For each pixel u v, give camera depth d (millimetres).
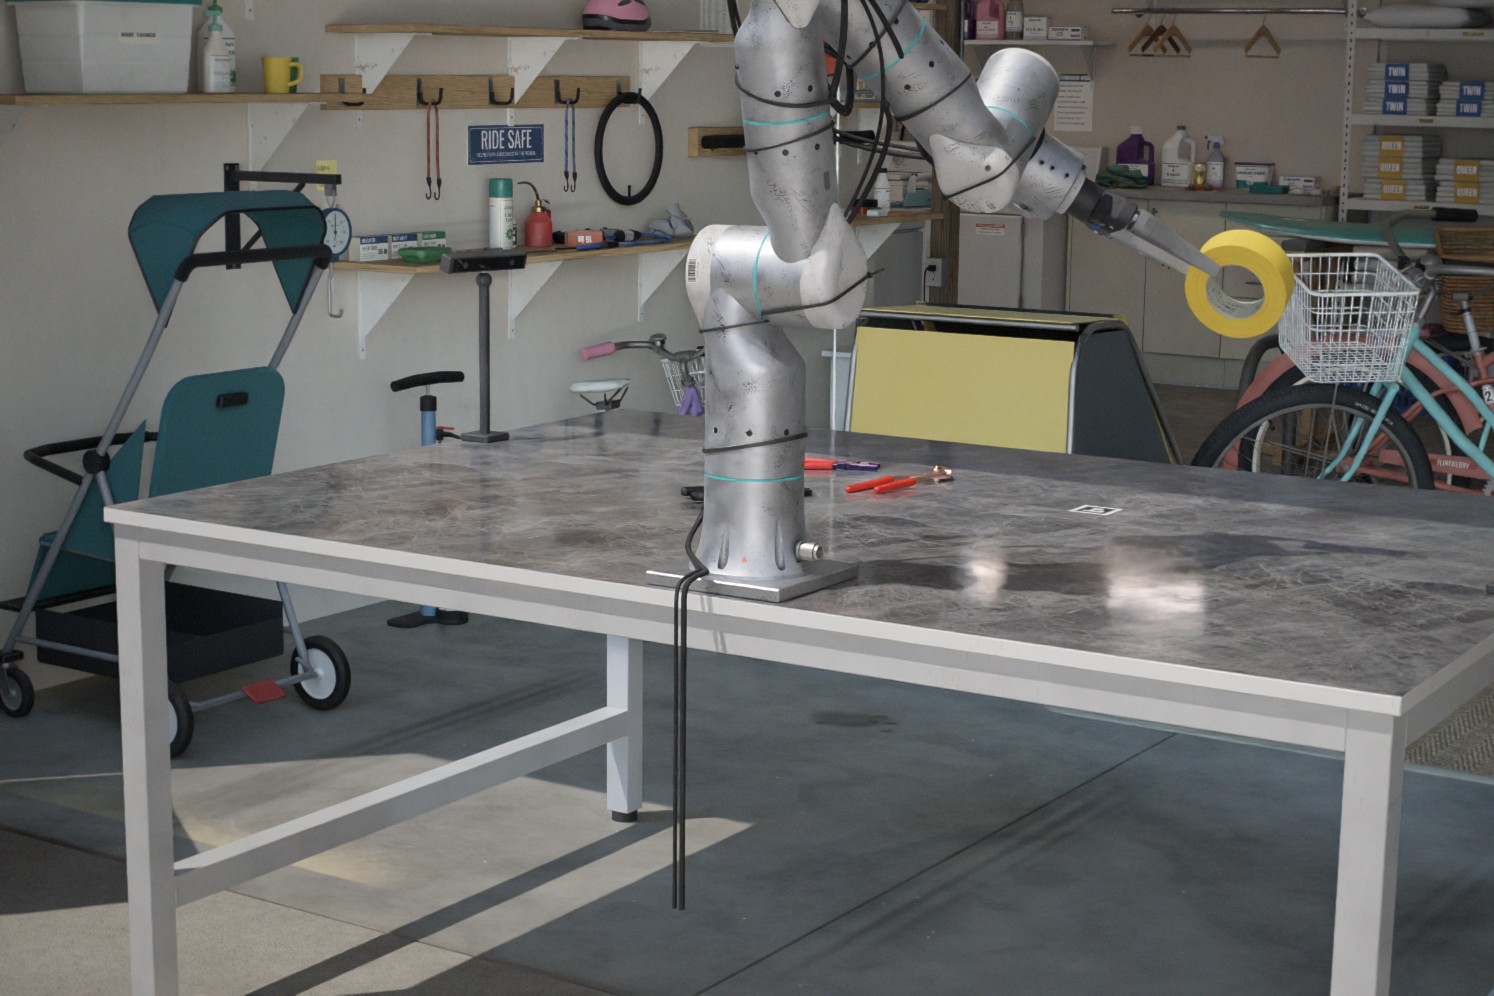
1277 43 11417
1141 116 11848
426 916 4103
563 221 7037
